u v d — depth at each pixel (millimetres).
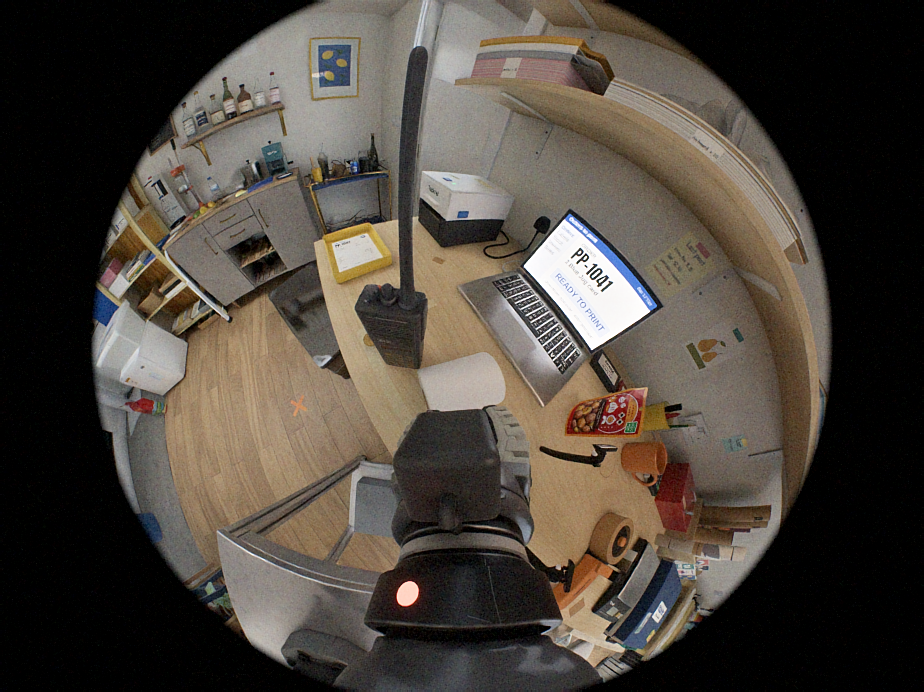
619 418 197
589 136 198
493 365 222
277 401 794
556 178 346
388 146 864
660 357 326
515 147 364
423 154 819
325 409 888
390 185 1047
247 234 600
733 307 125
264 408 739
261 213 586
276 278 1157
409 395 258
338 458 785
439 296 358
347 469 565
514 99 170
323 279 308
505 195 359
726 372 160
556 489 233
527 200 459
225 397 630
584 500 228
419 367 270
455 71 344
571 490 235
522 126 300
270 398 782
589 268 320
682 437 285
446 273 394
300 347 997
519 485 52
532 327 365
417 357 221
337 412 905
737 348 129
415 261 390
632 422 172
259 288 1061
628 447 282
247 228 574
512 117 295
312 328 763
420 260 395
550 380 317
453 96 499
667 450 336
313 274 905
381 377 259
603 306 321
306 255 1091
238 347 809
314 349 723
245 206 469
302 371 936
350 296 307
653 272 274
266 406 750
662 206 185
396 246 402
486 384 208
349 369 250
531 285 436
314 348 725
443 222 368
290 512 202
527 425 279
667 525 179
